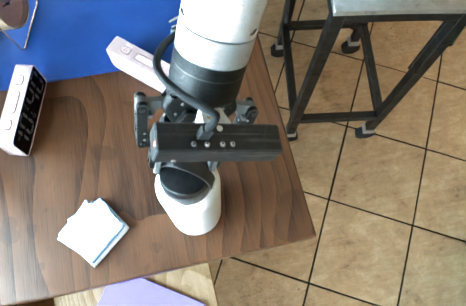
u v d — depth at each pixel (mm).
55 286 709
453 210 1515
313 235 742
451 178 1554
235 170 779
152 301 966
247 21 362
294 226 746
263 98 829
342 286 1425
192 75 394
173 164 487
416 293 1419
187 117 440
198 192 517
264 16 1784
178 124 379
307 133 1609
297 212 754
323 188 1537
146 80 814
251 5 352
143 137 454
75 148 791
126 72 837
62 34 872
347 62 1713
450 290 1422
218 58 378
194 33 370
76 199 759
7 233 737
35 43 864
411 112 1642
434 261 1454
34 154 786
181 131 377
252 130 402
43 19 884
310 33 1757
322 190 1535
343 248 1467
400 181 1549
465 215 1509
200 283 990
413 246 1471
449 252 1465
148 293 972
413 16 897
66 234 733
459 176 1557
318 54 1019
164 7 896
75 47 862
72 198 759
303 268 1443
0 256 724
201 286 988
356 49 1695
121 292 972
